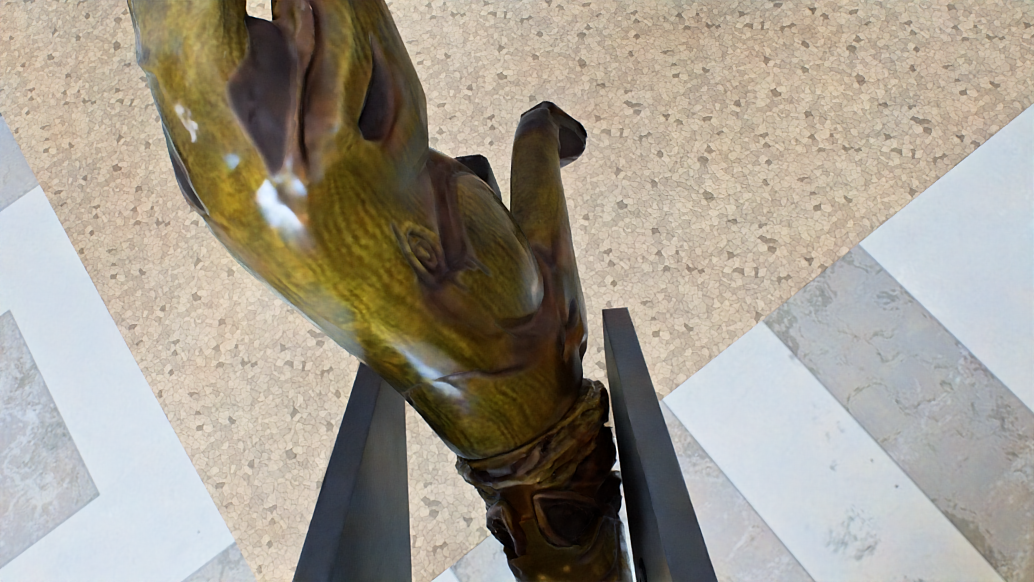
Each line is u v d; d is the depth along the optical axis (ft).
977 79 0.957
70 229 1.057
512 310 0.344
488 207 0.353
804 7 1.025
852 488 0.826
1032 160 0.923
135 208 1.055
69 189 1.080
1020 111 0.936
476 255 0.328
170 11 0.252
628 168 0.978
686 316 0.903
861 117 0.960
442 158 0.352
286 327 0.965
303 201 0.261
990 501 0.804
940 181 0.929
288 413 0.926
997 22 0.981
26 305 1.037
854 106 0.967
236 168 0.256
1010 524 0.794
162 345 0.979
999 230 0.900
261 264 0.276
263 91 0.255
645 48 1.035
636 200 0.962
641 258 0.935
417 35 1.091
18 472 0.957
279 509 0.888
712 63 1.014
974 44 0.974
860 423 0.847
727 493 0.841
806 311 0.897
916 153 0.935
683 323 0.901
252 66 0.256
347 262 0.277
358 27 0.283
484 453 0.367
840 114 0.965
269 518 0.886
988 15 0.986
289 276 0.278
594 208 0.965
